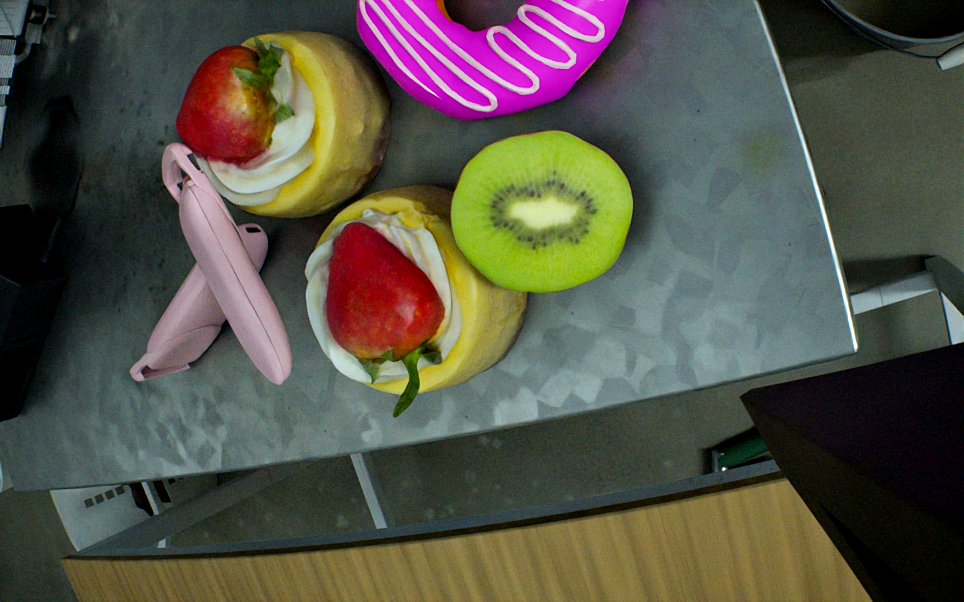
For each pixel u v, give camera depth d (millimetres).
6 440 488
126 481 416
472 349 264
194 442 381
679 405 1160
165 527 872
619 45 260
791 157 241
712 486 427
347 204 317
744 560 411
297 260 332
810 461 52
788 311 249
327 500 1487
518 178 241
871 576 52
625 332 275
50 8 398
